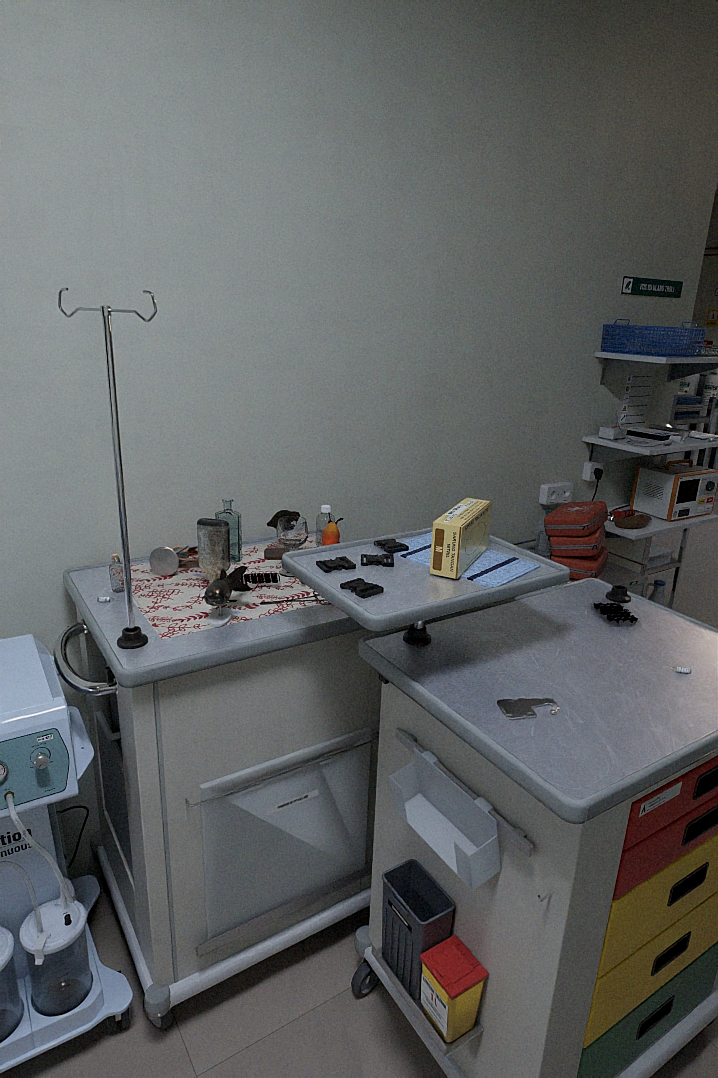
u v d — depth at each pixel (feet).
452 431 8.388
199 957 5.768
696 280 10.130
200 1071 5.560
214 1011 6.036
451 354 8.033
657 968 4.940
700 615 14.633
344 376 7.329
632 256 9.230
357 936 6.152
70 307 5.701
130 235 5.790
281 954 6.592
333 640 5.557
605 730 4.147
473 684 4.602
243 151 6.092
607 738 4.068
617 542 10.978
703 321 26.749
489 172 7.582
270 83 6.049
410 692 4.584
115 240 5.739
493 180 7.642
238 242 6.301
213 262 6.231
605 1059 4.883
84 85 5.305
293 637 5.203
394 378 7.690
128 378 6.120
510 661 4.928
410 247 7.310
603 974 4.430
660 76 8.556
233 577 5.546
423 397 7.992
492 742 3.954
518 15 7.206
